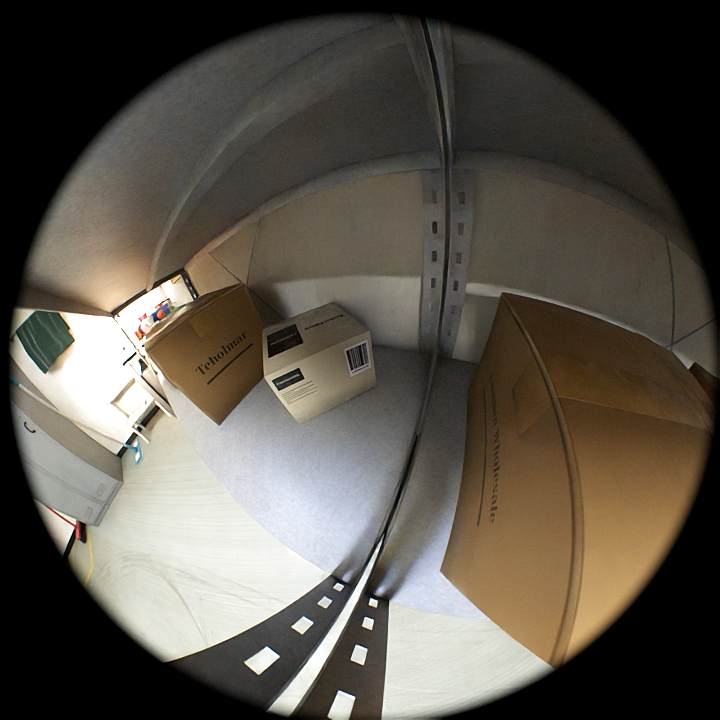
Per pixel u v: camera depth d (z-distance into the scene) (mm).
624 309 121
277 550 462
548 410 73
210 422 327
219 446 279
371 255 320
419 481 213
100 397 561
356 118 73
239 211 263
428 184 179
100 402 559
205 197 133
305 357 238
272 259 412
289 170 161
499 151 98
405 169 170
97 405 528
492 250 221
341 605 53
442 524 164
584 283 158
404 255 296
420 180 190
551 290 204
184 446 840
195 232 245
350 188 234
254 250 408
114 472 495
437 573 119
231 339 317
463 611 75
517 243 191
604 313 156
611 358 70
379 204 243
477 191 167
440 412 289
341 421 304
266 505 201
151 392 583
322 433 290
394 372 376
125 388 806
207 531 473
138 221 75
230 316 303
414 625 224
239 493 212
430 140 111
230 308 298
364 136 107
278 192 241
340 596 93
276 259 407
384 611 82
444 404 299
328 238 323
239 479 230
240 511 576
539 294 222
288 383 246
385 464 239
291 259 393
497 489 103
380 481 221
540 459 67
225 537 471
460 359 400
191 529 458
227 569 359
